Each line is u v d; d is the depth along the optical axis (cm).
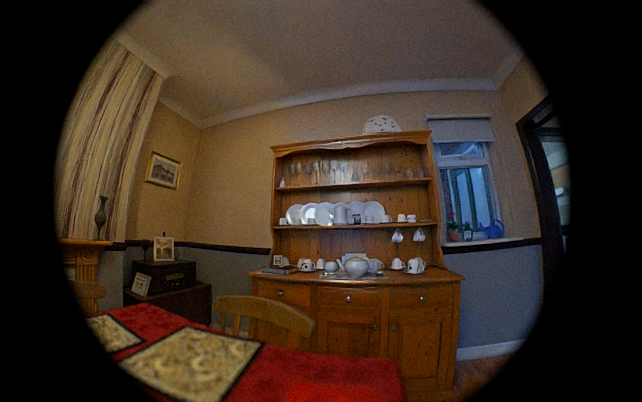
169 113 184.4
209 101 194.1
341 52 138.7
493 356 98.6
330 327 103.0
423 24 103.9
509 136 131.6
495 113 138.9
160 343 41.5
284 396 29.6
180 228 199.0
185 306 144.6
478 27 94.1
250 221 183.3
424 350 84.9
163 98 172.4
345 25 113.6
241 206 189.7
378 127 144.0
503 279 112.7
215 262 185.1
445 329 84.6
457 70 139.7
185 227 206.3
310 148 159.2
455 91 154.2
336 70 159.1
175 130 194.4
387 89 172.8
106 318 45.3
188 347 43.1
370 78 166.5
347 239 152.3
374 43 127.2
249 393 30.1
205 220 199.5
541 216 104.8
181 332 50.5
